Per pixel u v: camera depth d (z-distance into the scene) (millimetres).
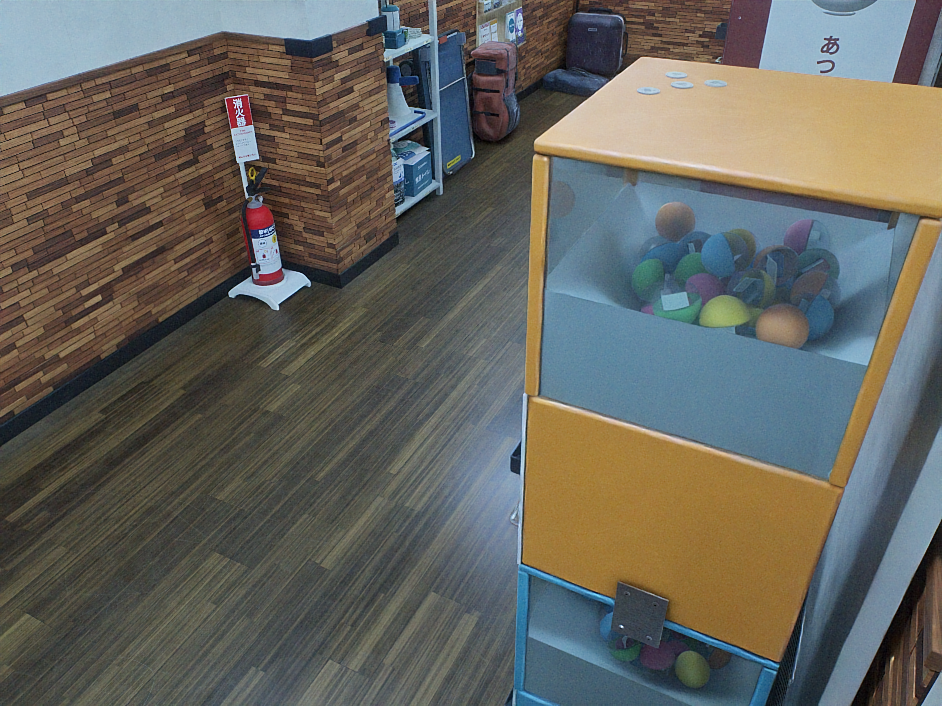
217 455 2402
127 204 2657
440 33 4244
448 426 2504
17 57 2198
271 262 3117
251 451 2415
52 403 2582
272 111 2937
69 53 2336
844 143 640
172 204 2839
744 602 824
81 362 2652
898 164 600
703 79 804
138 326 2839
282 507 2215
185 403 2621
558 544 915
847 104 728
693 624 878
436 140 3905
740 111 714
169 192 2809
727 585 822
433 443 2436
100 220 2575
